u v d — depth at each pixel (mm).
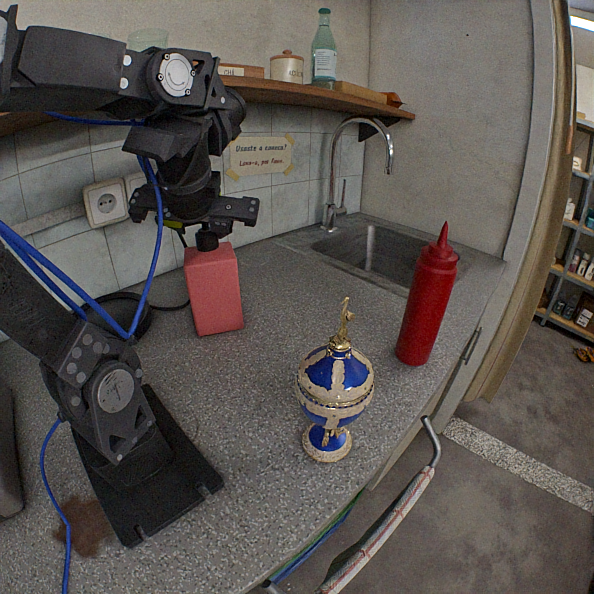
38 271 121
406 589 604
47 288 426
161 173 241
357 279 625
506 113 602
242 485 245
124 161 461
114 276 536
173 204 284
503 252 777
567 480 822
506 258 765
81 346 152
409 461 1093
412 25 647
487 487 921
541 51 421
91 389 162
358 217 1039
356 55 769
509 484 907
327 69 524
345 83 582
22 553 103
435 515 856
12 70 62
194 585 148
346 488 245
